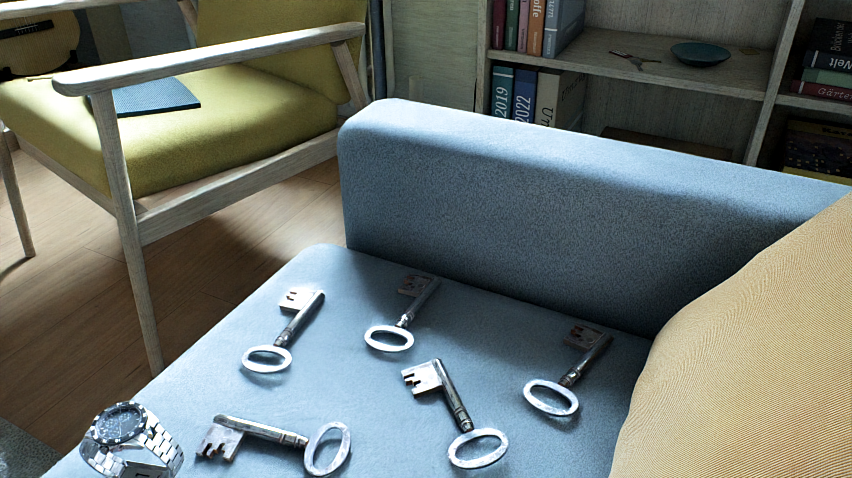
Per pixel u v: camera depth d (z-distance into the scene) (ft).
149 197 5.810
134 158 3.495
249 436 1.868
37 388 3.914
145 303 3.696
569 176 2.166
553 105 4.648
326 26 4.102
